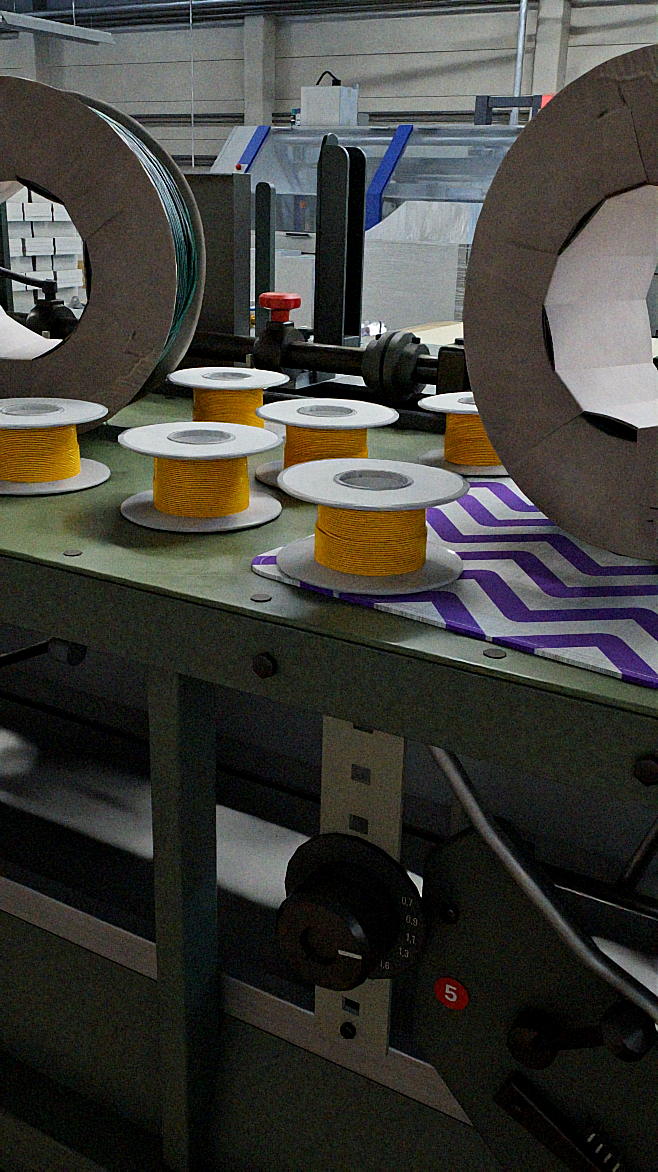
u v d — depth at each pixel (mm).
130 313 786
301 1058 731
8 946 859
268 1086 746
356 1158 715
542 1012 603
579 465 610
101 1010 816
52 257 3935
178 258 813
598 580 559
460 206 5435
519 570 571
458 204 5439
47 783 1038
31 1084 841
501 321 636
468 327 658
